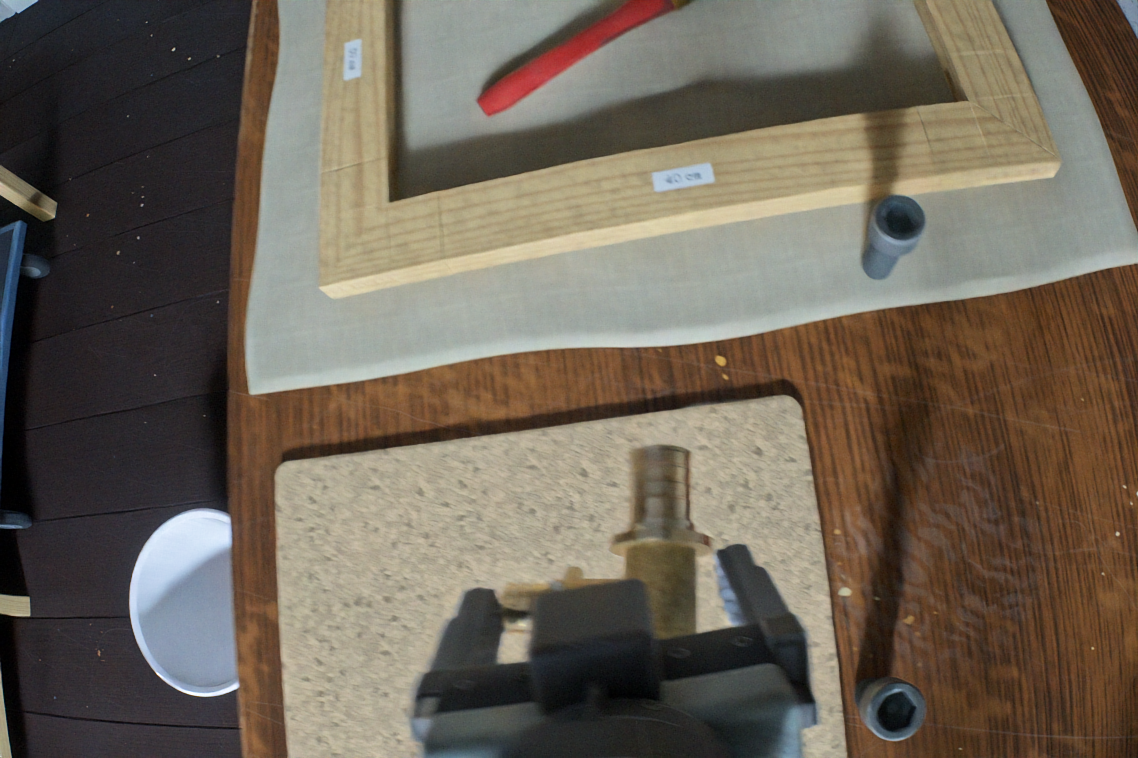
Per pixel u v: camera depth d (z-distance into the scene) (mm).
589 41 428
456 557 380
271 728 382
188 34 1759
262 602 400
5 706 1423
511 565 373
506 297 410
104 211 1669
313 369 425
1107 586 310
